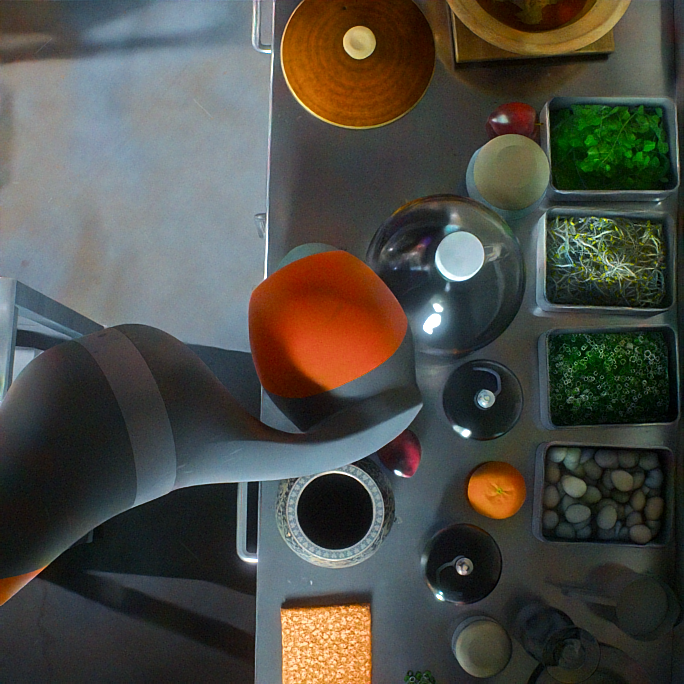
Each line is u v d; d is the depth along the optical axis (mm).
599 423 1498
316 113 1516
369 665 1475
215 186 2406
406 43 1510
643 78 1531
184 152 2409
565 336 1475
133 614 2351
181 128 2412
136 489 973
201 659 2346
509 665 1482
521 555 1491
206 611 2353
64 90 2415
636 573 1491
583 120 1489
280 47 1529
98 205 2401
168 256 2396
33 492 933
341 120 1514
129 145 2409
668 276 1482
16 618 2348
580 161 1501
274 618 1483
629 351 1470
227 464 1011
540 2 1483
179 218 2401
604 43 1507
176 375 975
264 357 1057
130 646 2347
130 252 2396
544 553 1491
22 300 1674
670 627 1398
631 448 1492
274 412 1499
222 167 2408
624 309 1457
